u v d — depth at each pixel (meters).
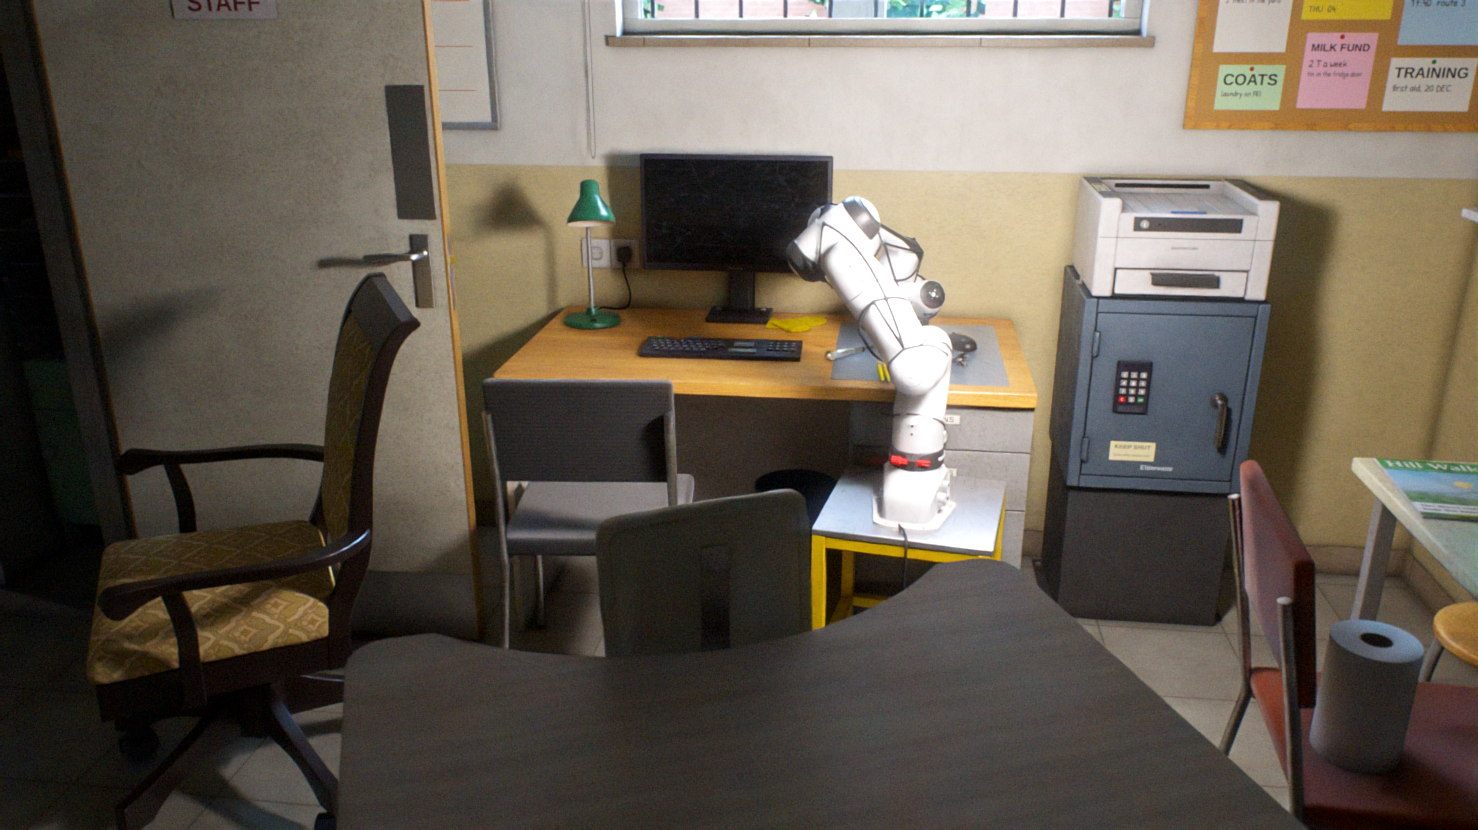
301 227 2.749
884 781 0.993
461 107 3.321
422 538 3.004
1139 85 3.068
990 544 2.401
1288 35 2.965
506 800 0.971
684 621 1.226
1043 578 3.412
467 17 3.232
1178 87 3.057
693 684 1.134
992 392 2.706
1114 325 2.892
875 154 3.220
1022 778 0.996
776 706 1.098
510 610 3.256
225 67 2.638
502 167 3.374
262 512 3.025
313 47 2.603
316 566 2.157
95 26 2.636
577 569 3.488
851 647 1.197
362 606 3.091
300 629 2.274
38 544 3.528
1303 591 1.648
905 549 2.403
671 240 3.203
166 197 2.758
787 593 1.249
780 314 3.378
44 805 2.475
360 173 2.690
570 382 2.417
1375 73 2.967
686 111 3.250
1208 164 3.111
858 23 3.195
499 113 3.323
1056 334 3.321
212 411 2.939
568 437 2.475
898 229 3.280
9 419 3.389
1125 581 3.145
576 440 2.478
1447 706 1.996
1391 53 2.947
